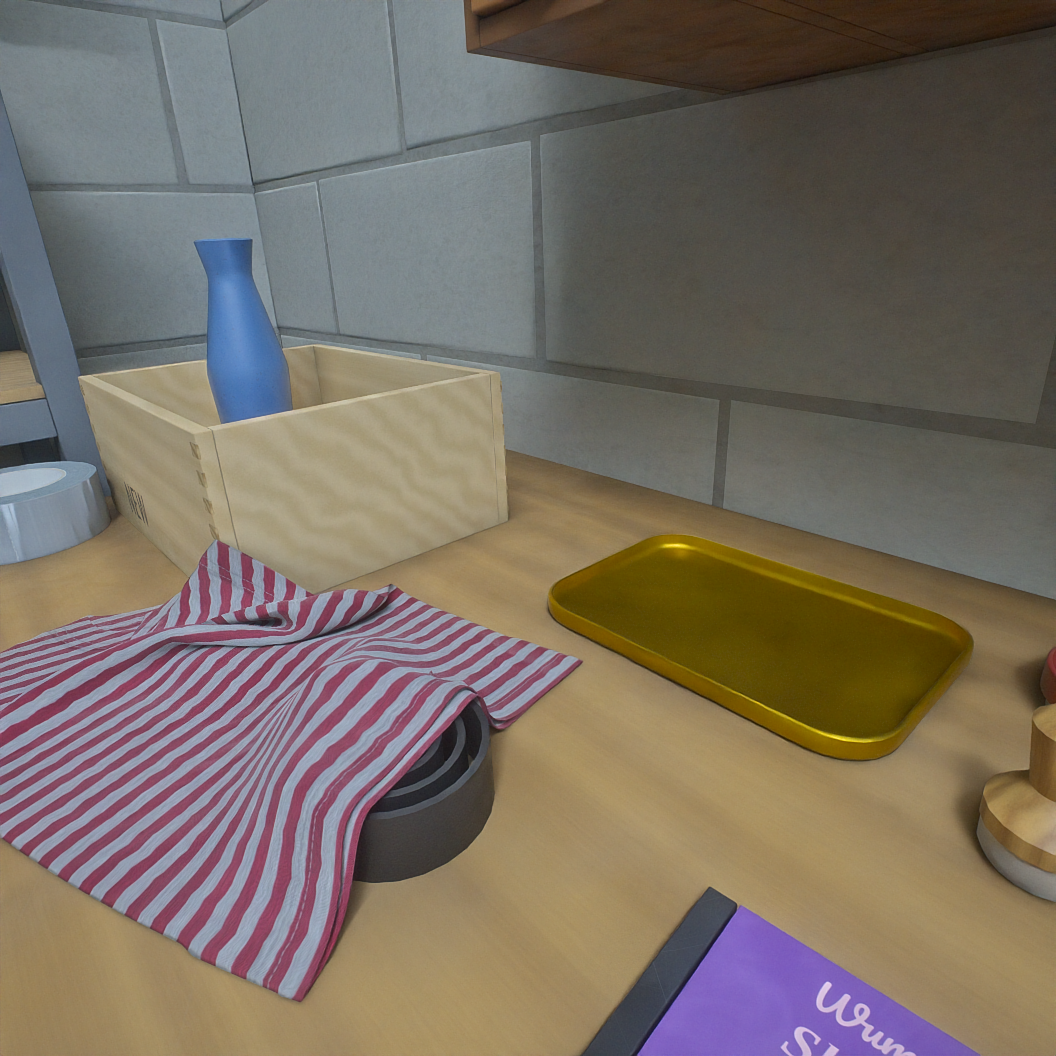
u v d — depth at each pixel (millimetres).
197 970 236
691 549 522
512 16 332
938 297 444
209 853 275
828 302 496
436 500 543
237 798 294
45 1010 226
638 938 239
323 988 228
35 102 919
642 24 327
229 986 230
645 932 241
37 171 939
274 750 300
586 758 323
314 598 416
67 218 973
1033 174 392
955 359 447
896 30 359
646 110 562
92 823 297
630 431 670
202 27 1024
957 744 321
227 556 437
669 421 631
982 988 219
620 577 487
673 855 271
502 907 253
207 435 413
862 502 519
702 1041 199
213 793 308
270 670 385
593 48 365
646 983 215
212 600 444
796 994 210
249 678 381
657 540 525
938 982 221
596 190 619
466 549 551
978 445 450
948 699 351
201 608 443
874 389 490
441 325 849
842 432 515
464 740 291
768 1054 195
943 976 223
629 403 660
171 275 1078
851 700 349
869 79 438
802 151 480
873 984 221
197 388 693
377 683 318
